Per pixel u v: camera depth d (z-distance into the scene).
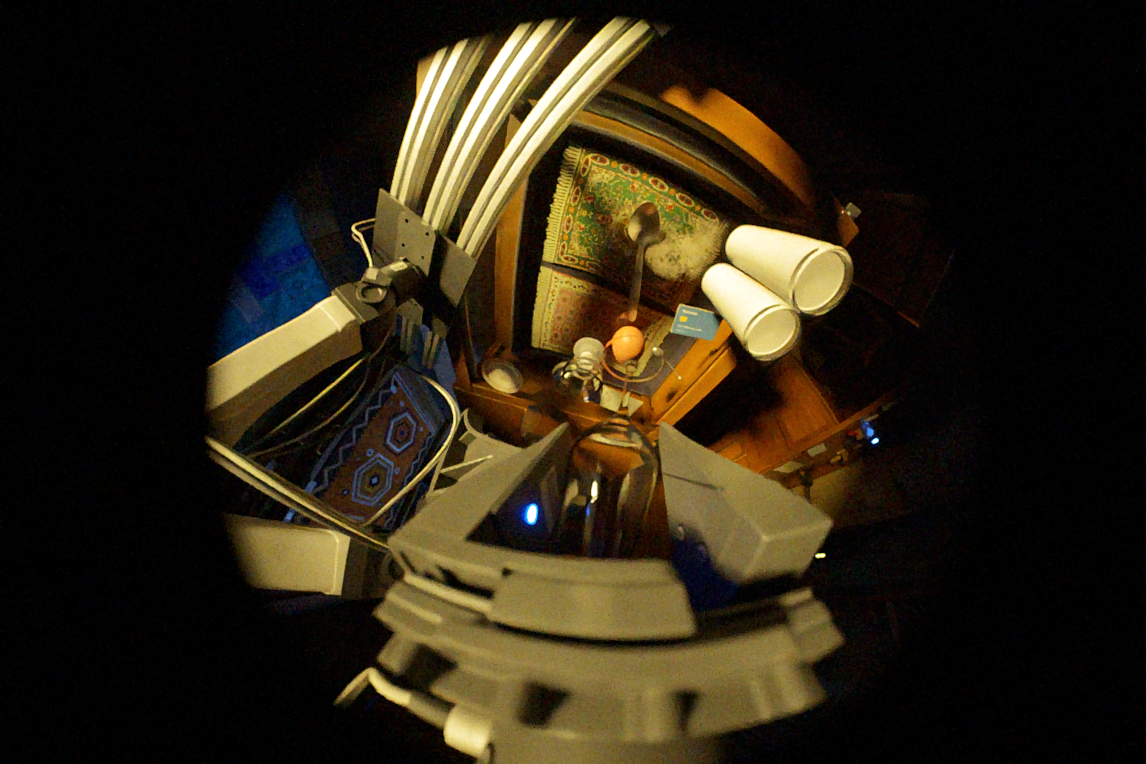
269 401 0.078
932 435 0.424
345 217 0.529
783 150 0.101
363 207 0.523
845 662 0.385
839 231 0.143
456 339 0.383
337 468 0.825
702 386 0.431
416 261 0.210
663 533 1.765
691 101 0.089
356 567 0.089
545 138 0.121
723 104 0.084
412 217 0.161
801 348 1.106
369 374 1.063
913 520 0.425
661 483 2.091
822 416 0.813
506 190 0.162
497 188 0.162
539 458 0.067
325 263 0.583
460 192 0.167
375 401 1.117
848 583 0.606
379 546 0.080
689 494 0.063
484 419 0.644
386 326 0.190
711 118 0.098
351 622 1.961
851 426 0.659
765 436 1.168
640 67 0.069
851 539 0.662
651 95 0.091
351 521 0.100
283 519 0.434
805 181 0.117
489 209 0.178
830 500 0.912
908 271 0.166
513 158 0.136
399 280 0.194
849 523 0.746
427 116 0.081
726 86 0.255
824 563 0.790
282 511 0.463
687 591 0.055
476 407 0.590
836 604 0.557
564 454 0.095
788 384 1.068
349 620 1.970
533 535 0.058
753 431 1.279
